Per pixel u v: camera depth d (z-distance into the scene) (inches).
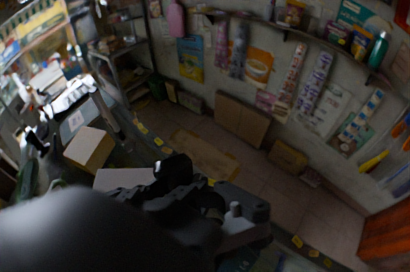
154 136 12.76
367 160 27.55
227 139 58.33
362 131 25.36
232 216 2.86
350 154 31.37
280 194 45.16
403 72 9.64
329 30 16.91
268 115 44.04
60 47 65.86
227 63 41.92
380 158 21.77
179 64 55.91
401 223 15.24
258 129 48.82
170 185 5.23
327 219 38.43
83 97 16.29
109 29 67.53
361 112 22.96
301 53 25.86
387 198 24.89
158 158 52.89
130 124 13.70
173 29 41.87
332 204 41.35
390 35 7.25
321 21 17.77
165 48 53.75
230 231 2.37
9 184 20.66
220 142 57.46
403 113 13.64
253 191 46.11
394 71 11.54
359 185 33.24
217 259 2.08
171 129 61.29
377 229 25.12
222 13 27.20
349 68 20.15
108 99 15.13
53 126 19.86
